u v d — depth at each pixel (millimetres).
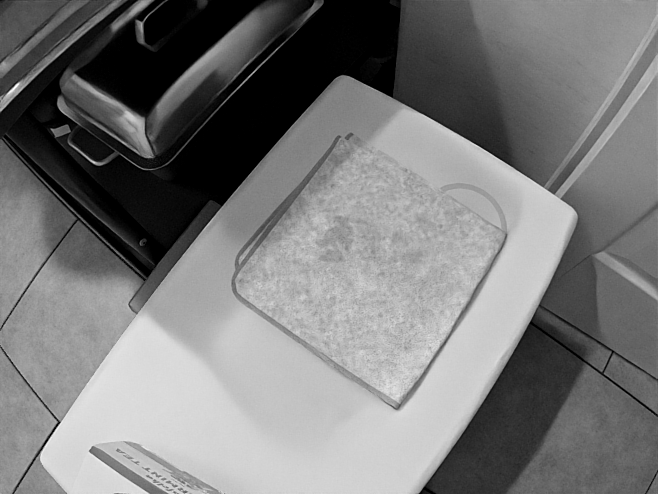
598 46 409
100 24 253
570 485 617
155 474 306
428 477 345
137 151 539
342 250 406
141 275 812
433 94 705
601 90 459
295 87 655
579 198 440
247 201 439
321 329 384
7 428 721
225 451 362
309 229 415
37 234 861
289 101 647
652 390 651
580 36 418
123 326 779
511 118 627
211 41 528
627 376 669
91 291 807
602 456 626
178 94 518
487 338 378
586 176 404
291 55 660
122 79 516
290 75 664
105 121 535
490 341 377
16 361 769
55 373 757
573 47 439
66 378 752
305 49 681
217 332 399
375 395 370
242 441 365
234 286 405
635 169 346
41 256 843
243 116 644
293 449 360
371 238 408
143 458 329
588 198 429
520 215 413
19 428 721
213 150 628
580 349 699
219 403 377
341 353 376
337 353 377
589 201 432
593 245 489
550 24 436
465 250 396
